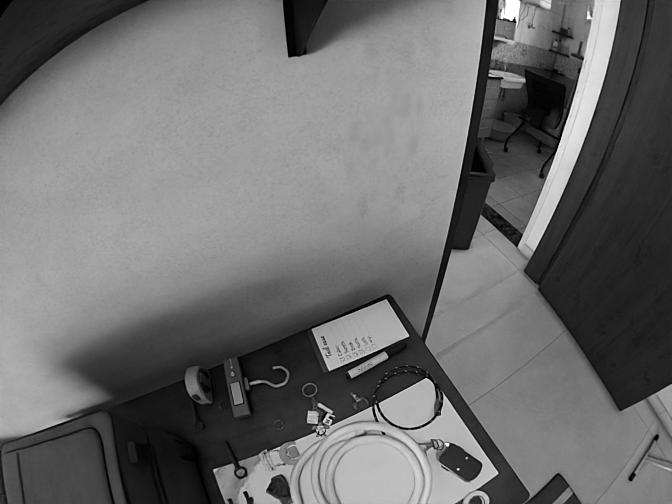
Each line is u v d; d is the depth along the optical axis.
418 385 0.520
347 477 0.407
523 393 1.171
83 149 0.175
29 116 0.092
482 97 0.416
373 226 0.525
